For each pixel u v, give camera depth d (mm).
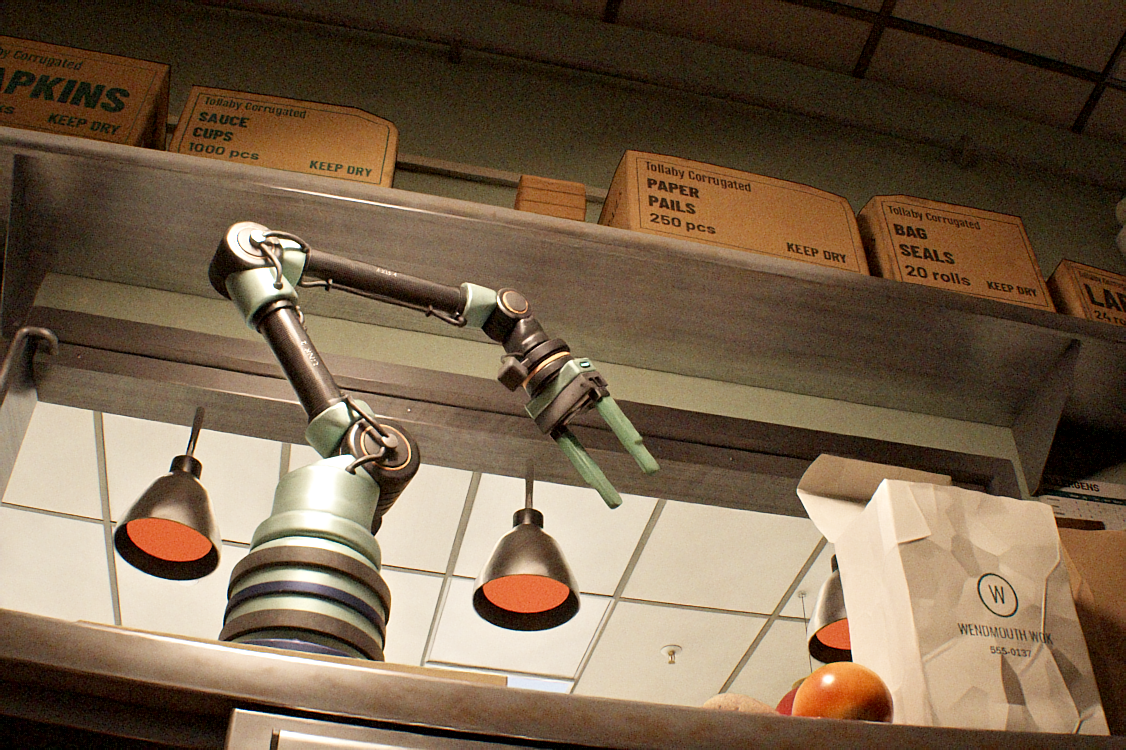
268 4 2468
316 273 1292
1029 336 1999
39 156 1705
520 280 1925
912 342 2013
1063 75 2861
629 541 4233
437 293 1349
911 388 2093
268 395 1883
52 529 4254
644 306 1962
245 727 766
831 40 2819
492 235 1860
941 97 2923
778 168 2550
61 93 1810
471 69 2549
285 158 1823
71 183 1787
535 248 1878
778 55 2853
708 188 1991
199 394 1874
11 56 1842
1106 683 1087
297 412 1900
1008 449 2129
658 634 4668
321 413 1155
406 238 1865
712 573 4370
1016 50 2865
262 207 1823
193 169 1738
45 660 759
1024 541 1087
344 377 1912
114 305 1902
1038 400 2083
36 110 1771
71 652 767
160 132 1961
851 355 2036
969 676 964
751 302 1953
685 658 4799
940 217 2102
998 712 947
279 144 1843
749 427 2024
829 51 2840
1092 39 2785
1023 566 1064
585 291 1940
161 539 1709
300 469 1091
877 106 2820
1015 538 1088
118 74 1876
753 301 1951
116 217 1835
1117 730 1052
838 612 1832
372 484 1118
